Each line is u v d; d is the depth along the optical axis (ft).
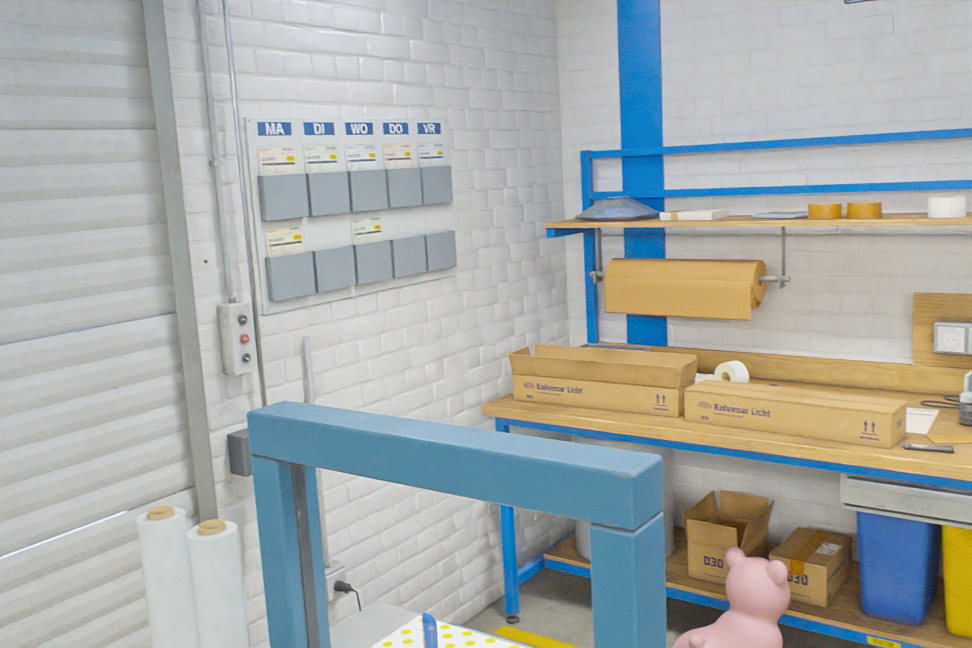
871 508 9.241
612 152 12.639
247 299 8.866
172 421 8.069
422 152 10.786
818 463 9.293
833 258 11.411
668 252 12.673
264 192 8.826
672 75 12.215
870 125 10.926
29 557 7.064
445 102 11.145
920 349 10.818
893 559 10.011
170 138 7.797
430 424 5.200
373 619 6.698
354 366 10.114
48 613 7.219
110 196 7.539
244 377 8.889
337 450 5.294
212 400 8.596
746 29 11.569
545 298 13.198
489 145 11.932
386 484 10.644
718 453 9.902
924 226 10.760
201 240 8.416
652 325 12.968
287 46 9.104
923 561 9.861
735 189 11.739
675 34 12.095
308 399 9.588
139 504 7.865
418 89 10.726
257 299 8.978
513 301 12.548
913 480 8.792
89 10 7.320
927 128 10.577
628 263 12.026
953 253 10.642
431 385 11.214
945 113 10.444
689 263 11.558
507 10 12.099
